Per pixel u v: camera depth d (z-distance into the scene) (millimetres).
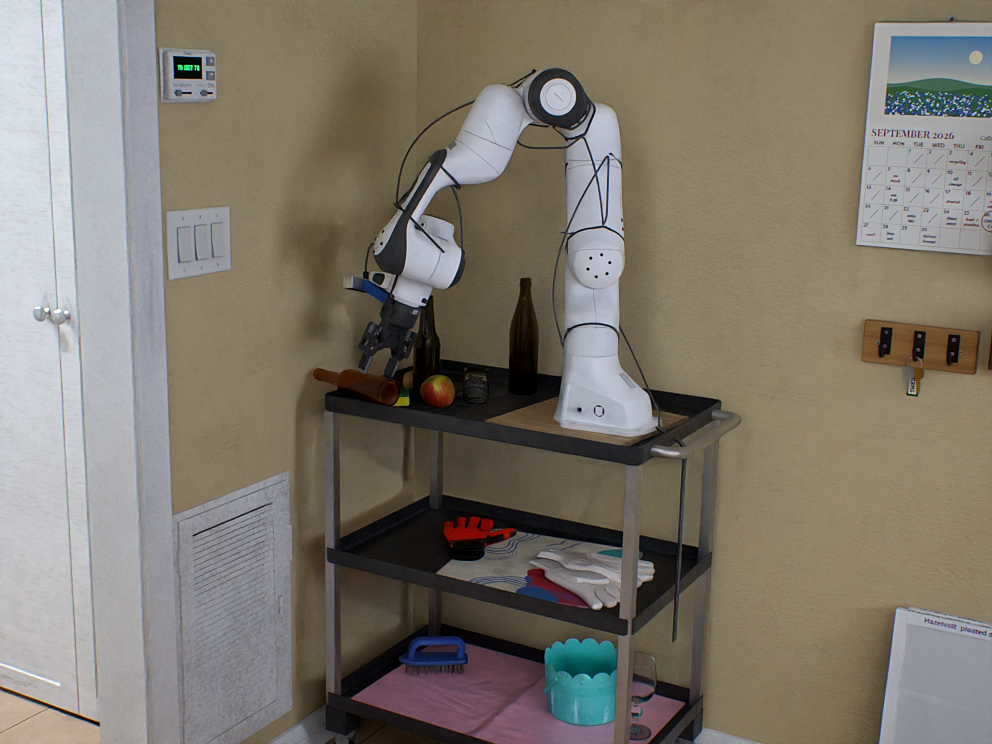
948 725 2579
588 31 2765
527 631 3125
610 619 2425
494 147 2420
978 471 2519
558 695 2761
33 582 3081
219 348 2517
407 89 2973
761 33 2579
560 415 2560
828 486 2678
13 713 3101
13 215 2886
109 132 2240
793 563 2748
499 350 3021
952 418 2526
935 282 2496
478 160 2422
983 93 2379
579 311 2525
